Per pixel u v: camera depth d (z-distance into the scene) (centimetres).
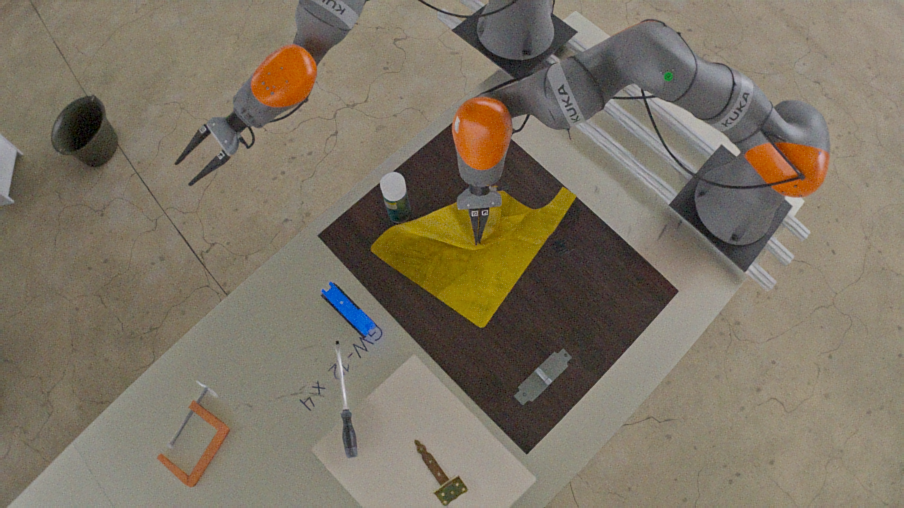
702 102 111.0
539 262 155.5
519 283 153.5
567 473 136.8
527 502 134.4
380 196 162.0
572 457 138.2
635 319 150.2
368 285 153.1
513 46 170.3
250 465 136.5
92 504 130.6
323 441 139.0
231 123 125.2
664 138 169.4
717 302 151.9
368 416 141.4
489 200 137.8
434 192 162.4
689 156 167.4
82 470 133.7
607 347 147.6
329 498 134.2
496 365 146.0
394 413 141.7
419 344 147.8
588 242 157.6
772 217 149.2
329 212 160.4
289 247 156.8
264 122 127.0
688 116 172.3
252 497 133.7
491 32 170.3
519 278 154.0
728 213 147.2
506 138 123.5
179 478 133.0
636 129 166.8
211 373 144.5
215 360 145.7
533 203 161.5
